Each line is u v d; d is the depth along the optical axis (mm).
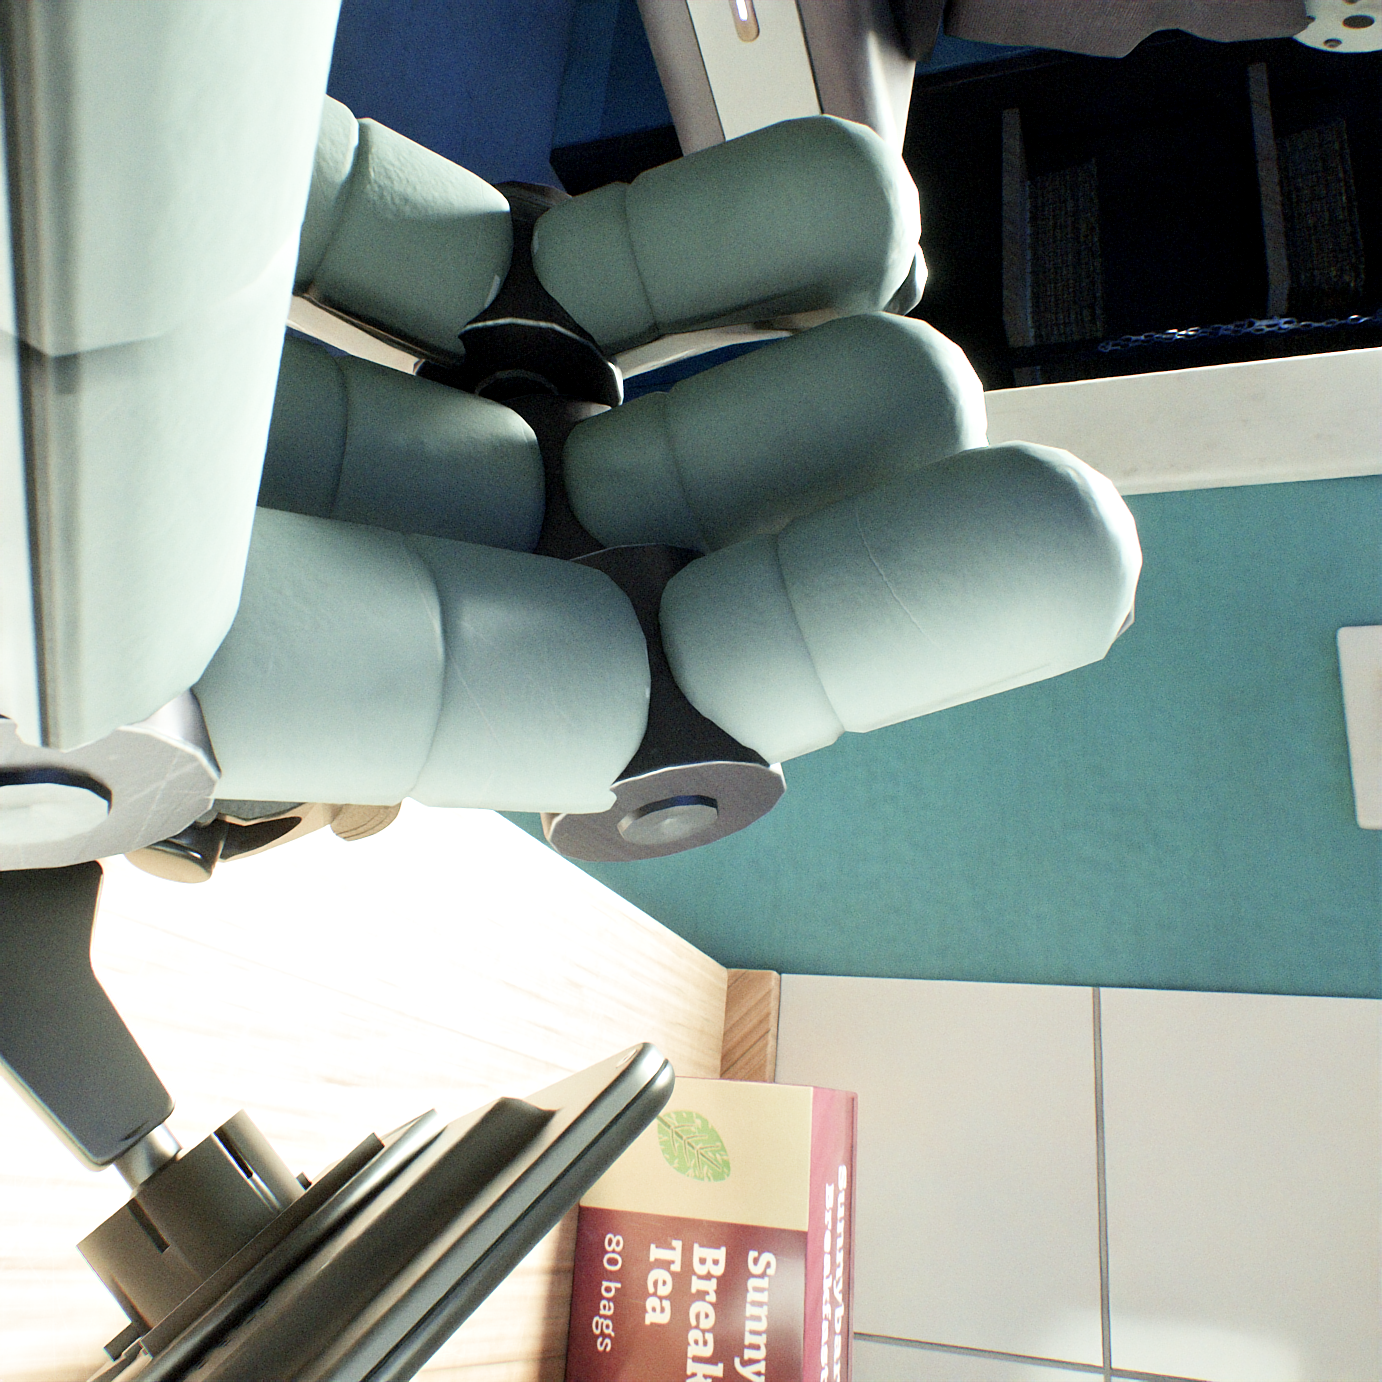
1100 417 629
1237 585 589
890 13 485
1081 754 582
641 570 75
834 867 600
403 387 79
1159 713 578
